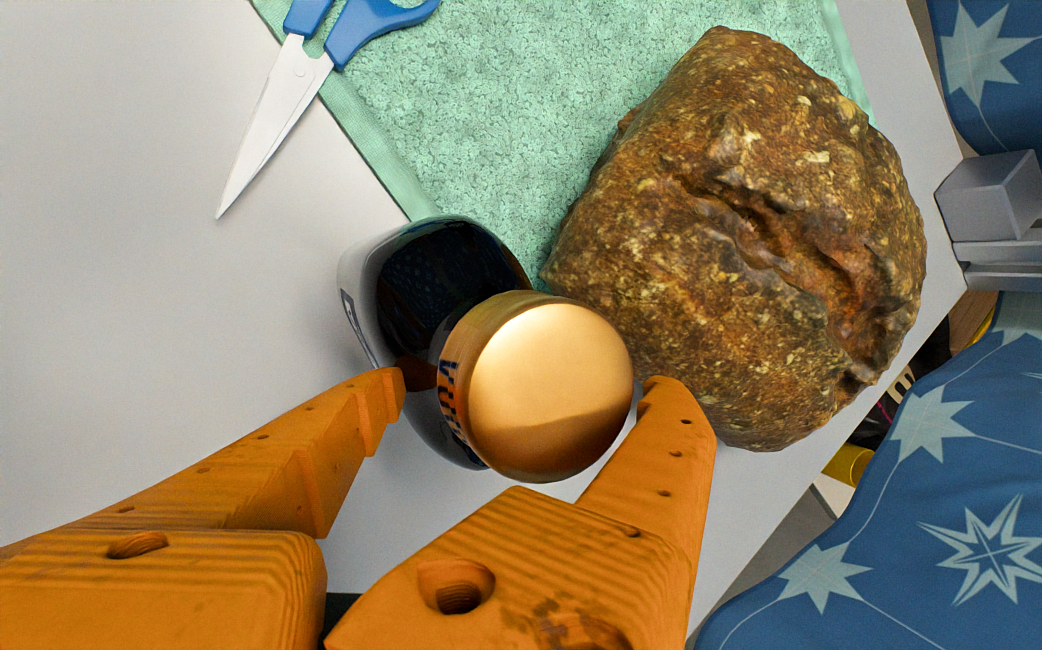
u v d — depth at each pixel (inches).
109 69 6.56
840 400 8.64
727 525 11.73
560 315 3.23
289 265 7.63
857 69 11.14
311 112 7.47
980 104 12.08
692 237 6.68
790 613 11.38
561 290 7.79
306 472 3.10
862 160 6.95
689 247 6.74
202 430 7.49
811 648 10.49
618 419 3.50
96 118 6.57
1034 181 11.99
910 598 10.74
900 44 11.76
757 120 6.88
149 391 7.18
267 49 7.17
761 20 10.03
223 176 7.17
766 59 7.39
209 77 6.96
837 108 7.24
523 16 8.28
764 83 7.07
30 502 6.84
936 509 11.67
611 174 7.36
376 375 4.10
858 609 10.98
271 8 6.98
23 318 6.56
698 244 6.69
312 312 7.84
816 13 10.51
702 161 6.80
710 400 7.78
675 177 6.96
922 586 10.88
